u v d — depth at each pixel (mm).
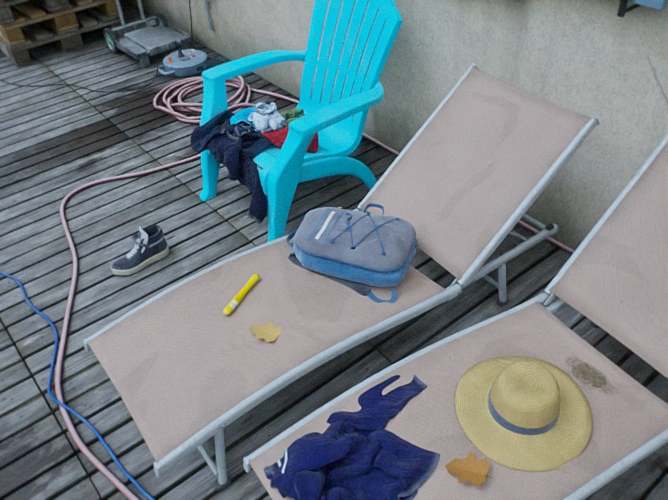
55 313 2451
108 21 4501
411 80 2929
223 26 4114
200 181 3107
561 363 1786
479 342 1826
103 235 2813
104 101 3820
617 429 1605
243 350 1830
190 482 1880
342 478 1517
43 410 2106
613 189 2329
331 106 2472
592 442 1568
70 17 4340
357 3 2718
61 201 3032
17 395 2158
